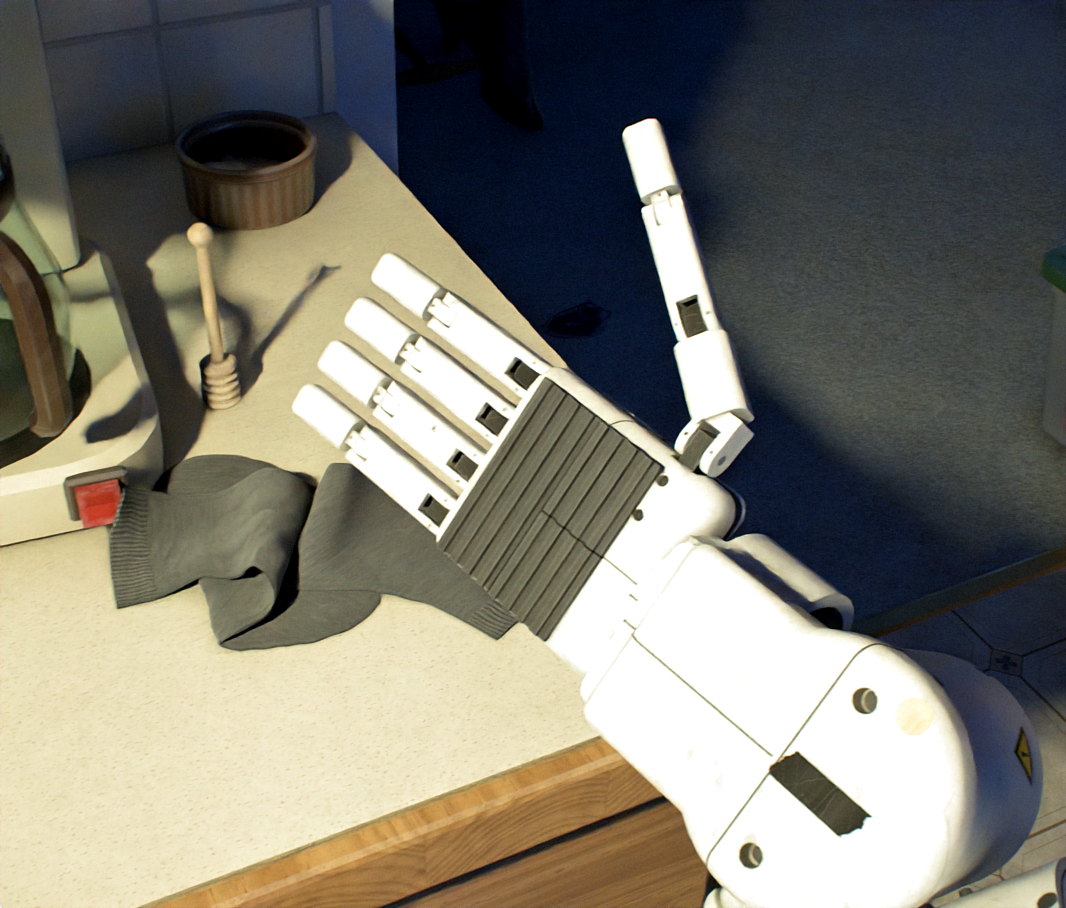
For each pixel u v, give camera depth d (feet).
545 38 11.408
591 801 2.144
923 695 1.307
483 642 2.288
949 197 9.633
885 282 8.807
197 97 3.490
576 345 8.211
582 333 8.301
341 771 2.087
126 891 1.926
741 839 1.370
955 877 1.402
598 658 1.503
